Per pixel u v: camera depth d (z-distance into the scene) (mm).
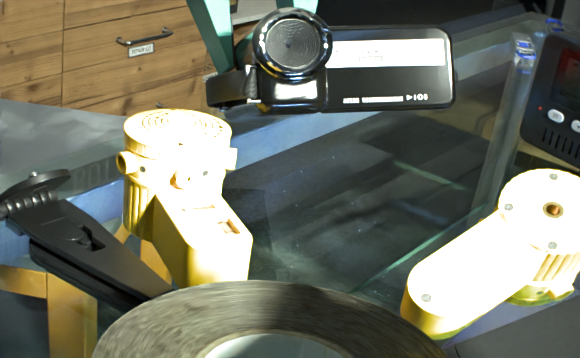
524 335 337
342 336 293
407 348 290
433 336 366
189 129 412
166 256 405
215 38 465
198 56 2412
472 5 4798
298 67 417
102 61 2127
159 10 2226
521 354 332
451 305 346
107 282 377
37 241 391
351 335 294
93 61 2102
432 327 357
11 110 1002
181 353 275
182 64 2373
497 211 372
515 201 375
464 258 359
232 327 291
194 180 405
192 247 372
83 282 378
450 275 355
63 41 1999
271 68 415
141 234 427
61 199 424
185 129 412
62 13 1956
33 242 400
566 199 375
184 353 275
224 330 289
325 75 427
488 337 337
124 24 2131
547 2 5035
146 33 2208
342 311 307
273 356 295
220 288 312
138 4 2139
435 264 358
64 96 2075
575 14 4946
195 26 2347
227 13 465
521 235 365
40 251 393
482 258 359
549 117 583
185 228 385
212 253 370
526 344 335
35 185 392
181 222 389
